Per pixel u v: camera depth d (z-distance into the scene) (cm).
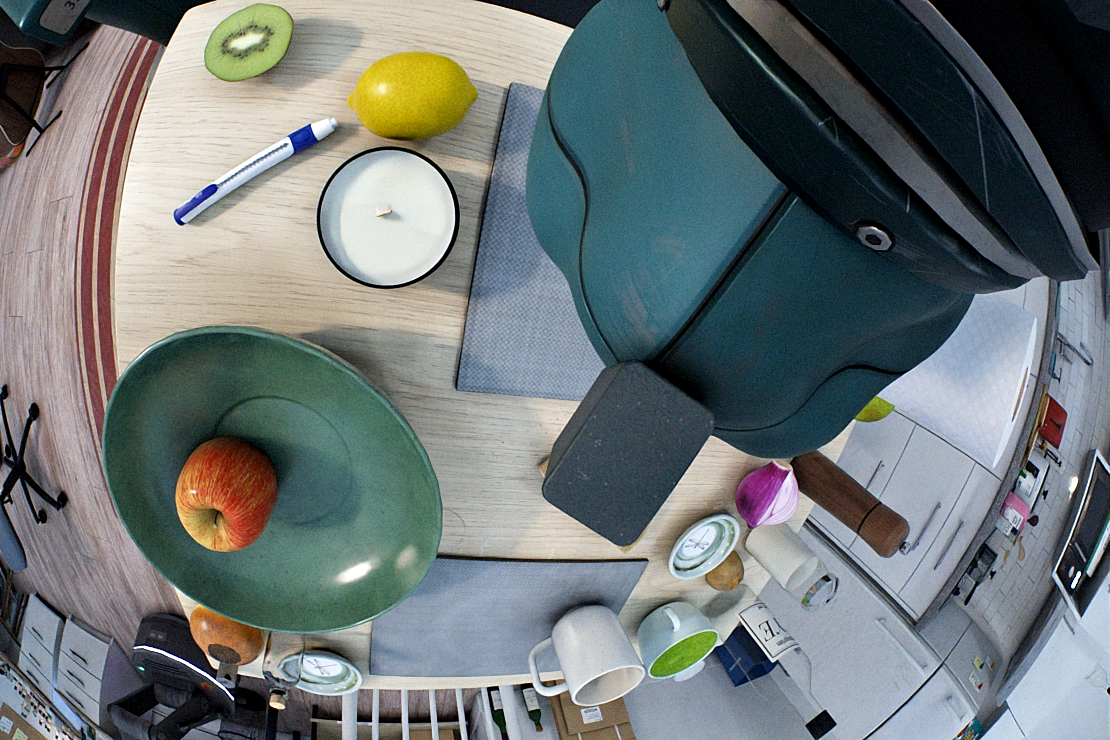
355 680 38.9
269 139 19.8
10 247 36.3
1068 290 50.9
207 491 20.7
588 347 30.9
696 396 5.4
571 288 7.1
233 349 21.8
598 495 5.0
